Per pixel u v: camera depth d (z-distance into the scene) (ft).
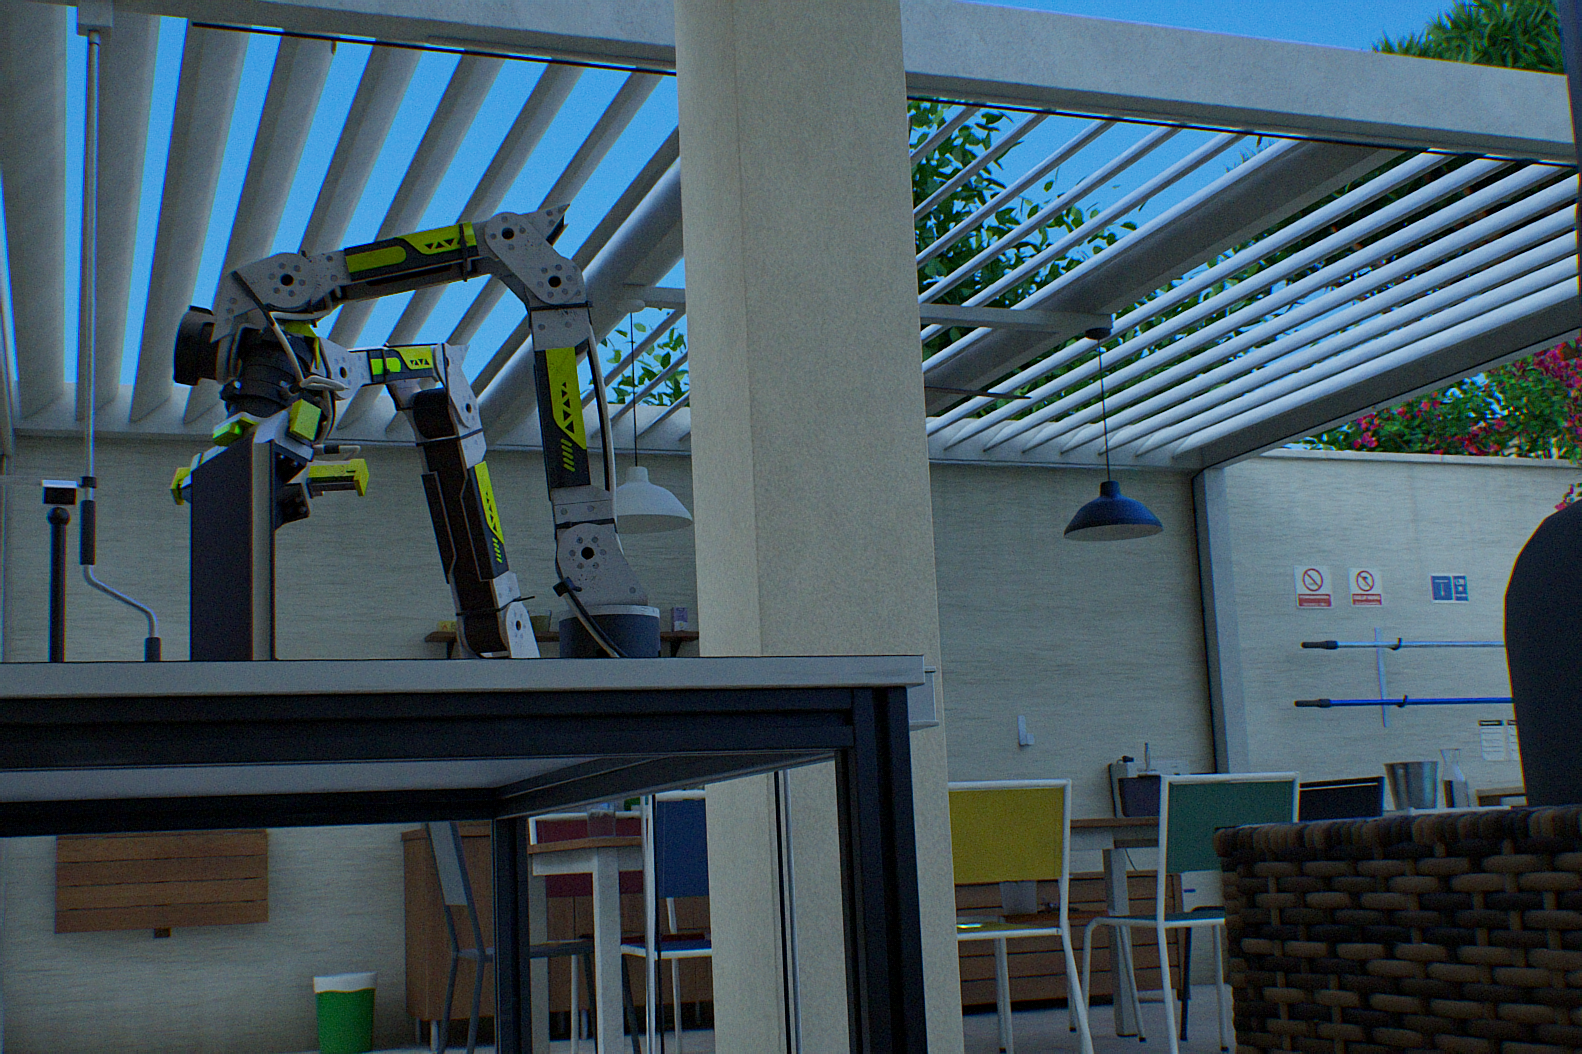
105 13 13.026
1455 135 16.861
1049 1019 25.049
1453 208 20.110
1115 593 30.706
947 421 27.920
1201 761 30.722
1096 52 15.606
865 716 4.449
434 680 4.110
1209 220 19.690
